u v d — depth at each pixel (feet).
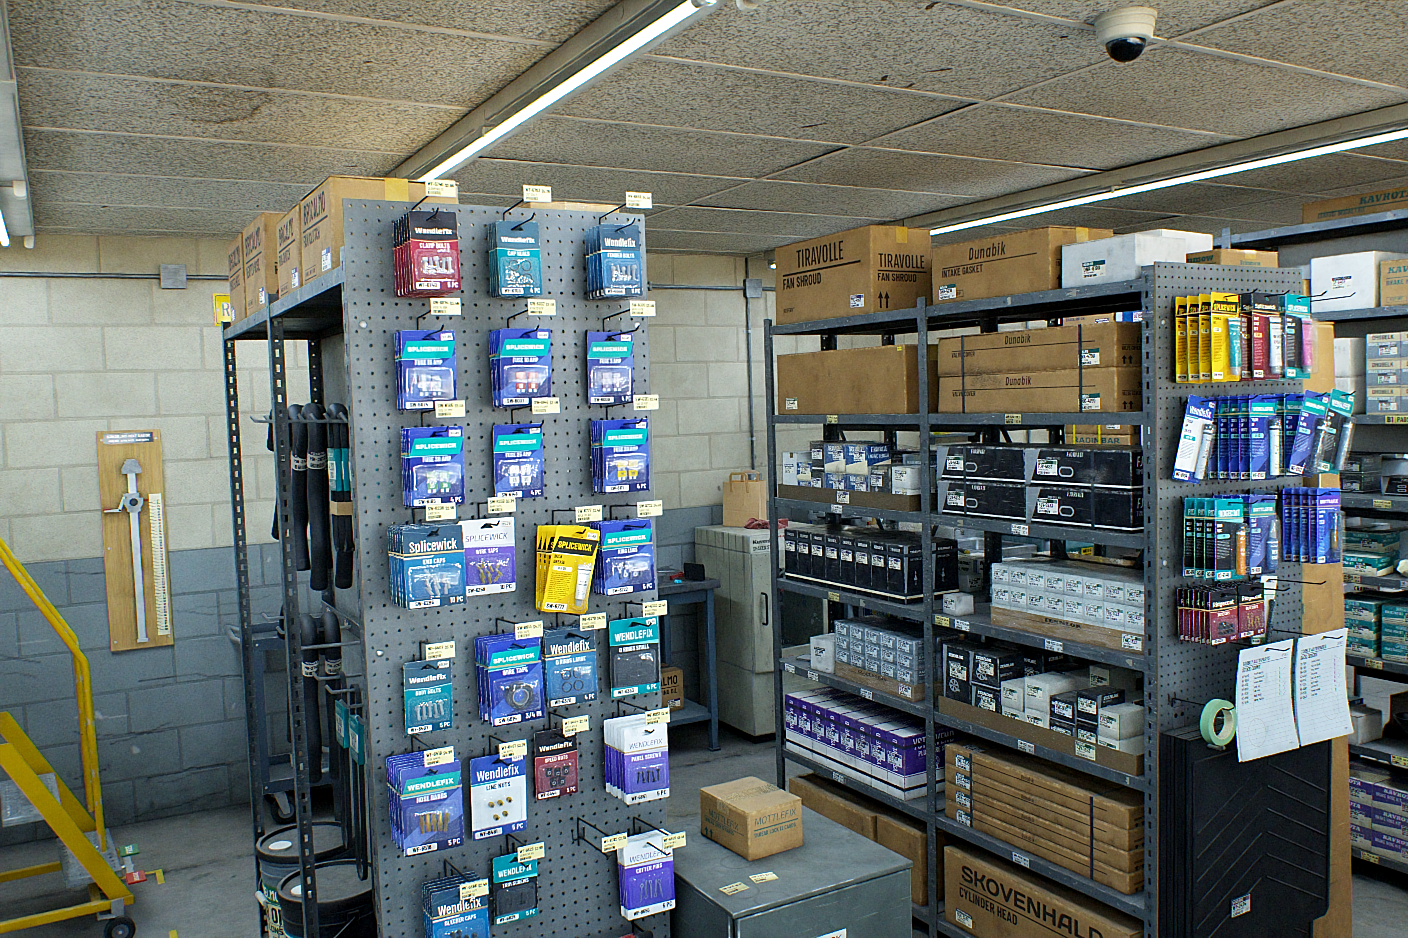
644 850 7.758
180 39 7.979
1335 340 13.683
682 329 21.162
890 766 12.958
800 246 13.919
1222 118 11.429
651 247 19.946
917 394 12.486
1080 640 10.497
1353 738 13.738
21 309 15.945
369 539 6.973
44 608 12.551
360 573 6.985
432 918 6.971
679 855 8.372
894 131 11.675
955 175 14.077
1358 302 13.384
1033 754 10.945
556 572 7.169
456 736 7.294
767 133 11.615
